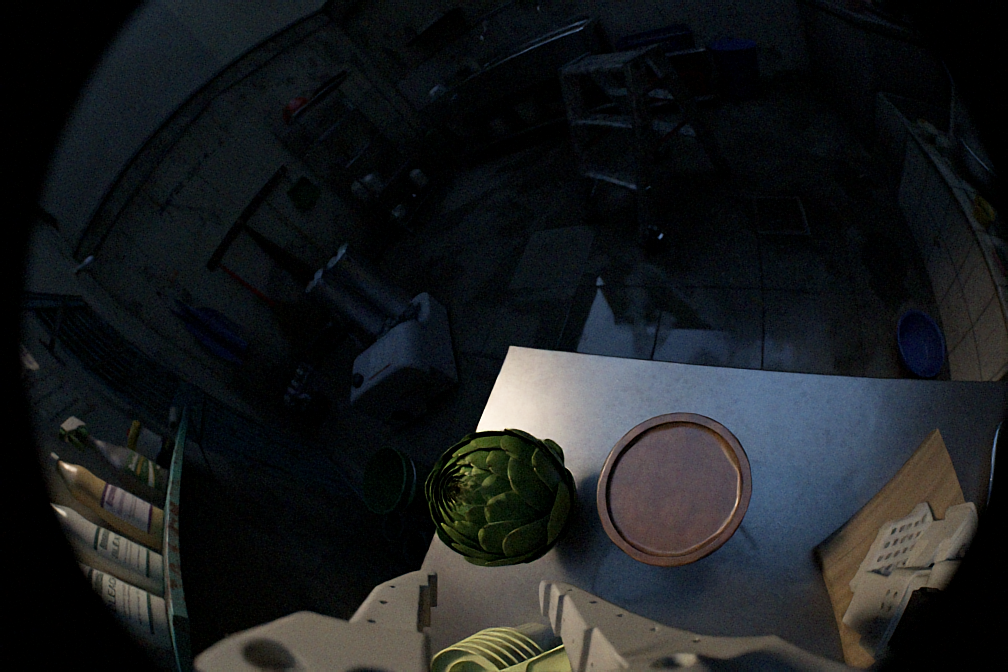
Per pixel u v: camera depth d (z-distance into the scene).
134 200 1.001
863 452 0.143
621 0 1.453
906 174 0.510
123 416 0.390
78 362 0.285
